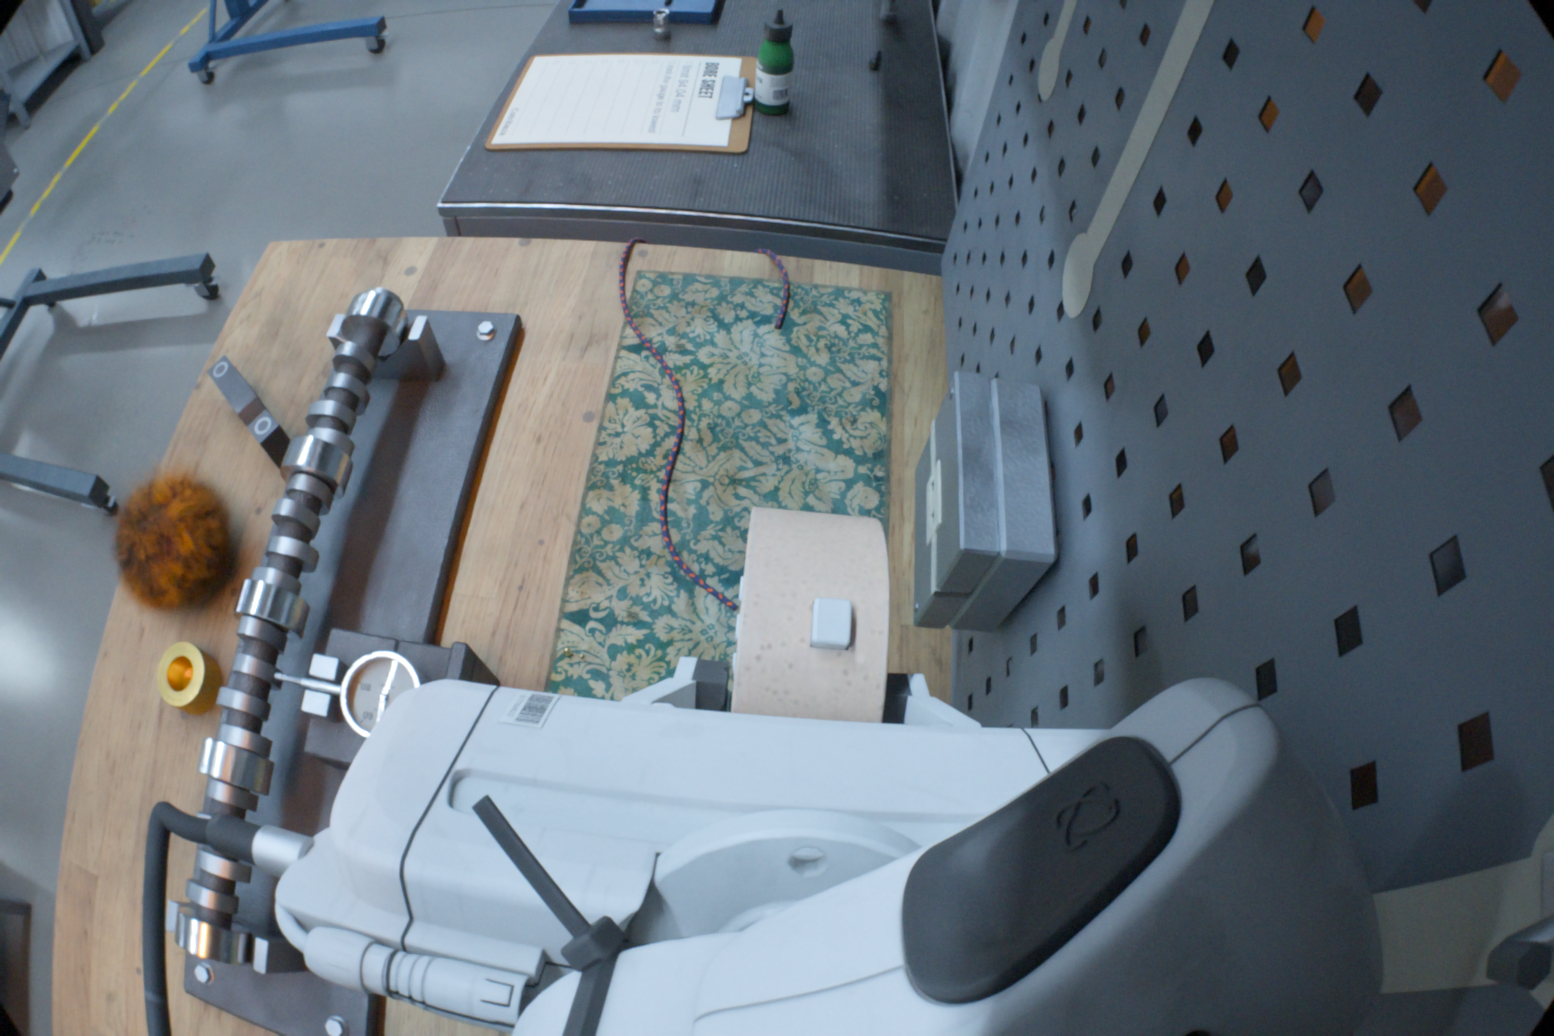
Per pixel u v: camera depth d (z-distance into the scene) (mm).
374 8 2593
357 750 456
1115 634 300
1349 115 153
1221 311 233
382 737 161
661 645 572
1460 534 121
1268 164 198
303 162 2100
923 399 684
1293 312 190
